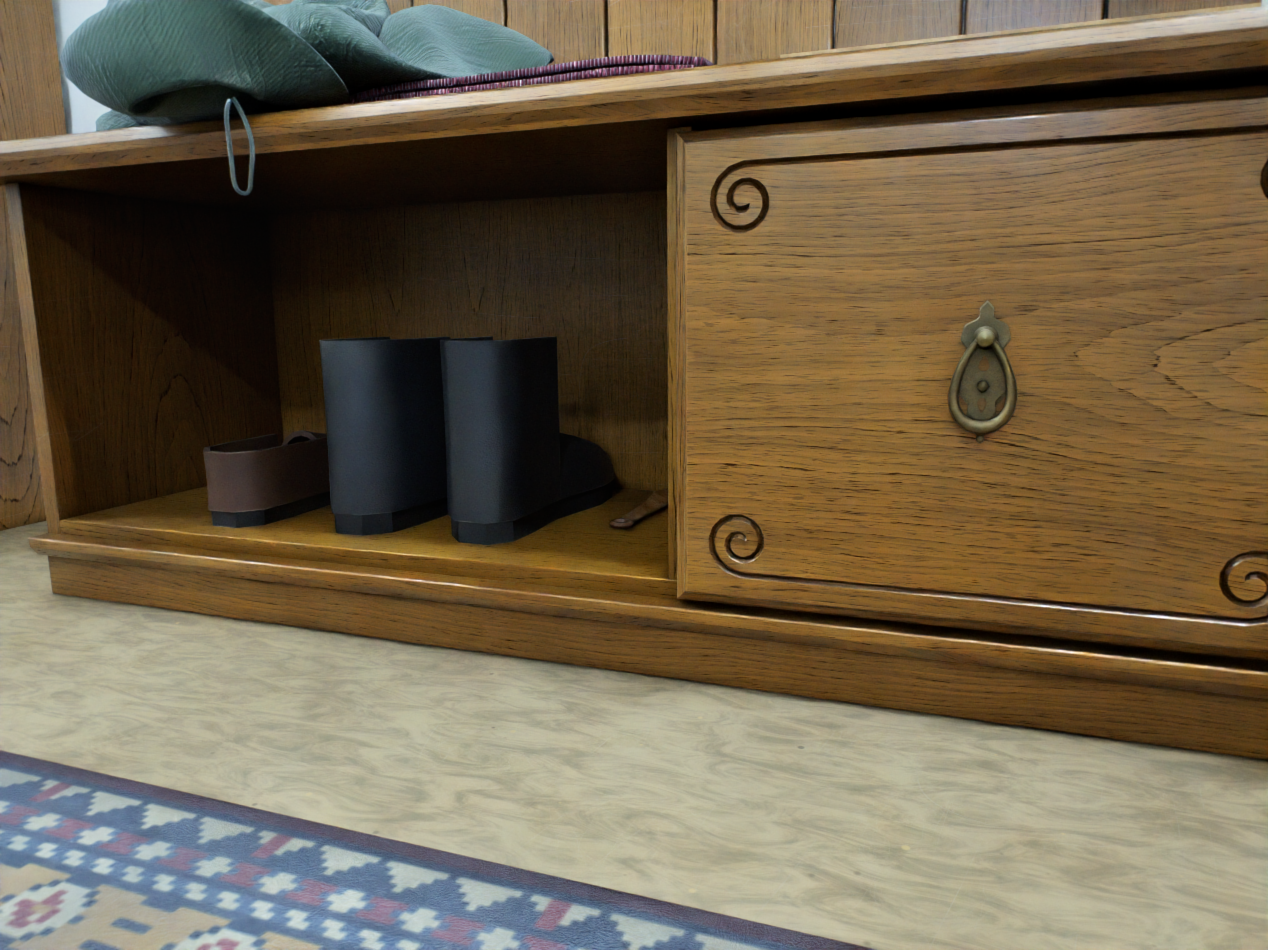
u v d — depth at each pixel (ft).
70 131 4.318
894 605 2.065
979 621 2.007
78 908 1.442
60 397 3.068
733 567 2.186
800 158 1.983
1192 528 1.830
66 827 1.671
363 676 2.401
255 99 2.487
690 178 2.070
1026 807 1.741
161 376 3.441
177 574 2.916
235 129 2.406
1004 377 1.873
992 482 1.949
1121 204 1.781
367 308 3.793
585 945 1.346
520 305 3.544
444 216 3.597
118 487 3.293
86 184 2.964
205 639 2.686
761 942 1.348
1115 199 1.783
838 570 2.098
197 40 2.204
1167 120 1.732
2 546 3.796
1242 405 1.765
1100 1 2.744
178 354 3.508
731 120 2.064
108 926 1.399
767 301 2.054
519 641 2.503
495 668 2.445
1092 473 1.877
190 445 3.584
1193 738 1.946
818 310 2.018
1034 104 1.823
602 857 1.597
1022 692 2.055
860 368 2.006
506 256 3.531
